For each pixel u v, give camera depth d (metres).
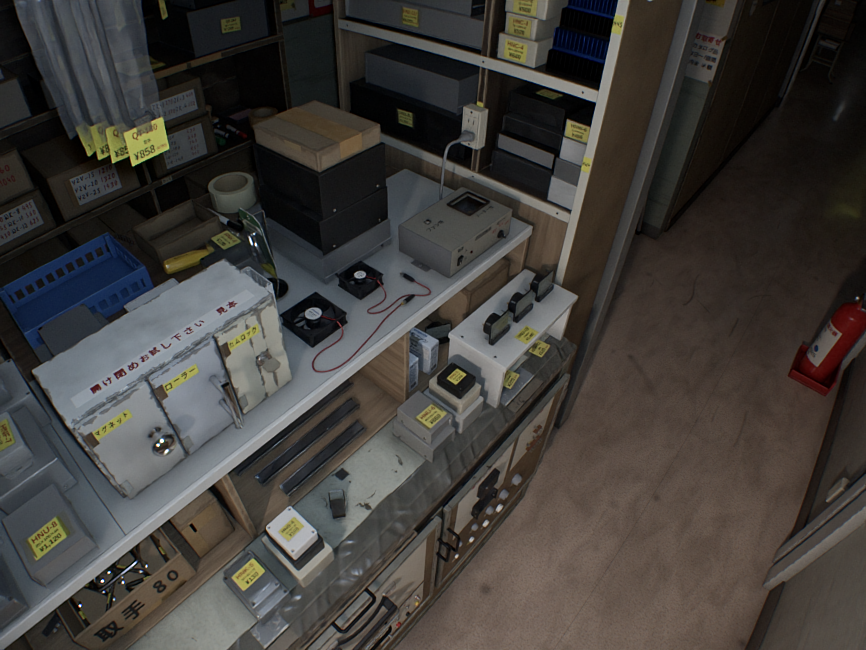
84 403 0.576
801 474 1.814
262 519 0.913
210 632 0.777
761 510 1.717
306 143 0.845
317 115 0.925
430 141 1.273
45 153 1.502
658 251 2.771
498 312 1.114
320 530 0.909
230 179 1.213
